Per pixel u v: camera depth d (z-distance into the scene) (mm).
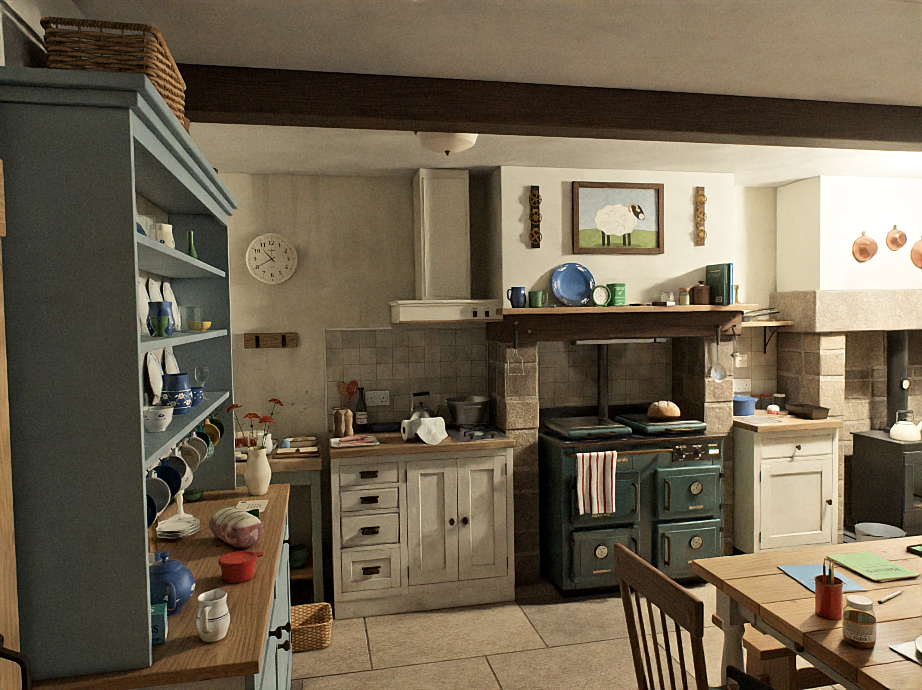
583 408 4324
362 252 4035
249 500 2641
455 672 2974
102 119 1331
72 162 1323
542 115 2446
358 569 3522
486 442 3599
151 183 2101
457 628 3391
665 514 3745
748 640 2317
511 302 3736
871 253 4212
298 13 1836
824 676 2460
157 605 1527
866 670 1566
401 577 3564
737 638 2196
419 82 2347
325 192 3976
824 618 1833
